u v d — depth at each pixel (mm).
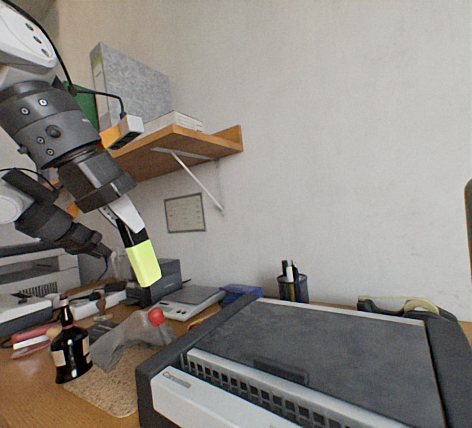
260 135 766
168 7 952
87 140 304
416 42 534
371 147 595
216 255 914
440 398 239
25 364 548
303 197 703
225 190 864
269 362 291
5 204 463
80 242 584
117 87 748
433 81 522
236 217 846
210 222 917
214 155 813
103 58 720
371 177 600
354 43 599
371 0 574
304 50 668
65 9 1423
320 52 645
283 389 268
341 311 436
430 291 553
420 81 534
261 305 493
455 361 276
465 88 497
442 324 350
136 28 1075
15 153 1434
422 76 532
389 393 243
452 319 467
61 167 304
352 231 635
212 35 842
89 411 383
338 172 643
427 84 528
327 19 630
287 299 641
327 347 326
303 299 663
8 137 1416
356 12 593
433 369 271
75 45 1399
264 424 227
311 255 703
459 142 507
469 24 489
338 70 623
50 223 535
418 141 543
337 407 238
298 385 271
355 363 290
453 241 524
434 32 517
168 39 967
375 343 324
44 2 1489
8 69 256
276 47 713
